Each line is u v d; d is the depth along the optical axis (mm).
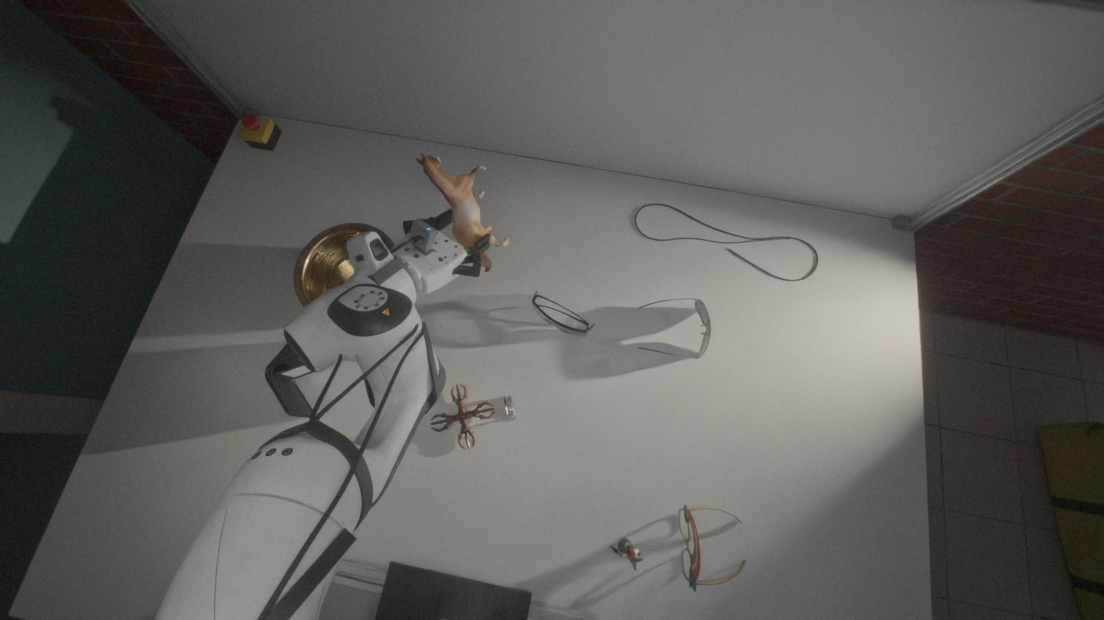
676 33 780
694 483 968
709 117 952
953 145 889
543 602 899
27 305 1280
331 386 1033
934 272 1537
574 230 1151
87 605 899
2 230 1191
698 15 740
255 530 315
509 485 969
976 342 1791
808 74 804
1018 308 1660
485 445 994
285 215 1167
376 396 588
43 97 1225
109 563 922
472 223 774
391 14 857
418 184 1194
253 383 1036
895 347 1057
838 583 909
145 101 1483
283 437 393
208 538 311
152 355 1056
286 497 338
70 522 946
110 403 1022
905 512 948
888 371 1040
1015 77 727
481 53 907
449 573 918
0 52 1116
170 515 951
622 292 1101
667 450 989
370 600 903
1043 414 1704
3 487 1634
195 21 968
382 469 461
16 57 1150
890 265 1120
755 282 1107
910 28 689
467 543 934
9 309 1239
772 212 1166
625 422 1008
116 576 915
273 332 1073
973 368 1760
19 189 1212
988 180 920
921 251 1431
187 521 947
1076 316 1627
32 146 1222
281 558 311
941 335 1801
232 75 1123
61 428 1432
